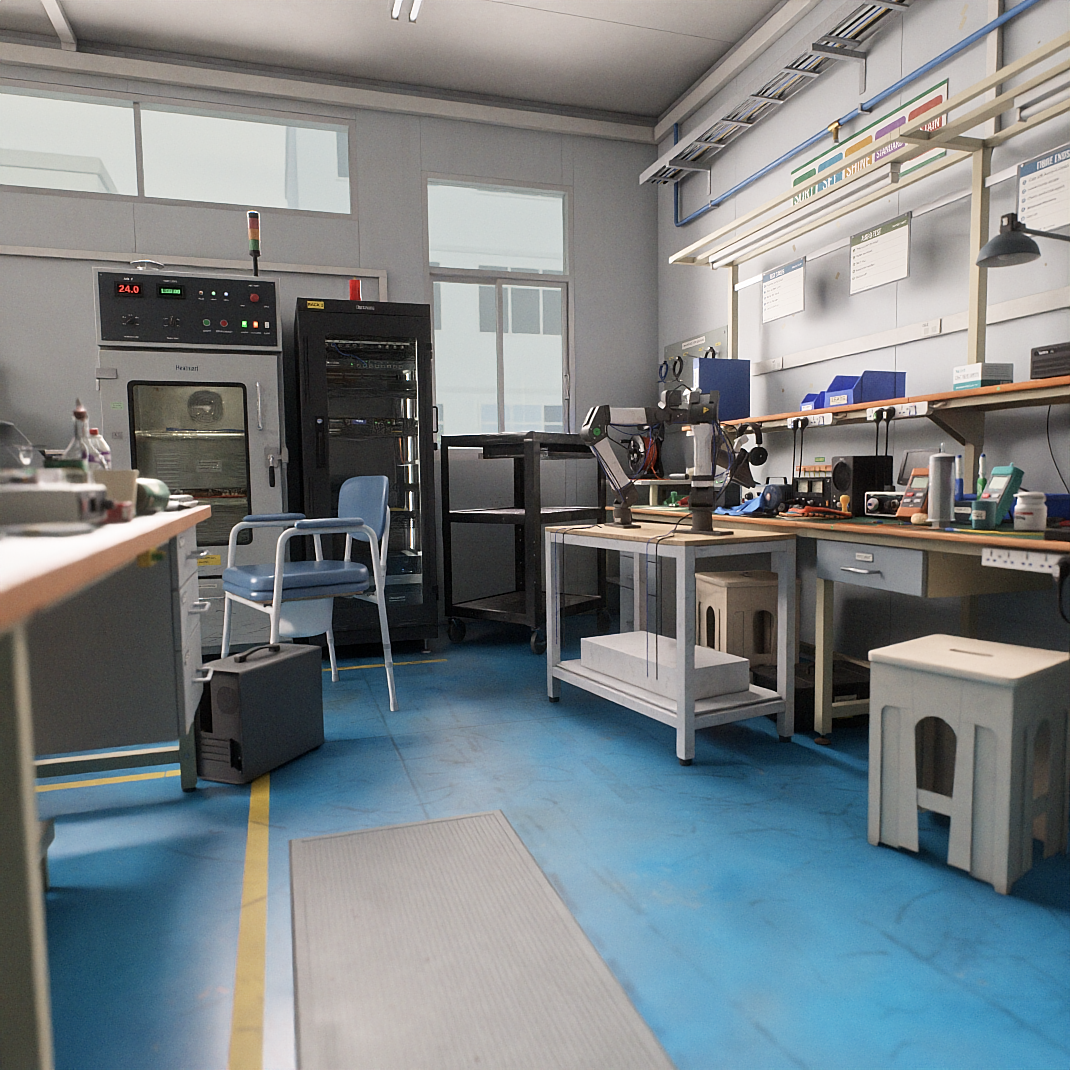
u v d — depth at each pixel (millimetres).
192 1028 1251
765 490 2938
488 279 4691
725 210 4199
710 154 4200
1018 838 1642
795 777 2250
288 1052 1196
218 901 1629
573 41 4005
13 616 555
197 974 1388
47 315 3969
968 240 2750
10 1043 785
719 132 3958
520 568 4636
